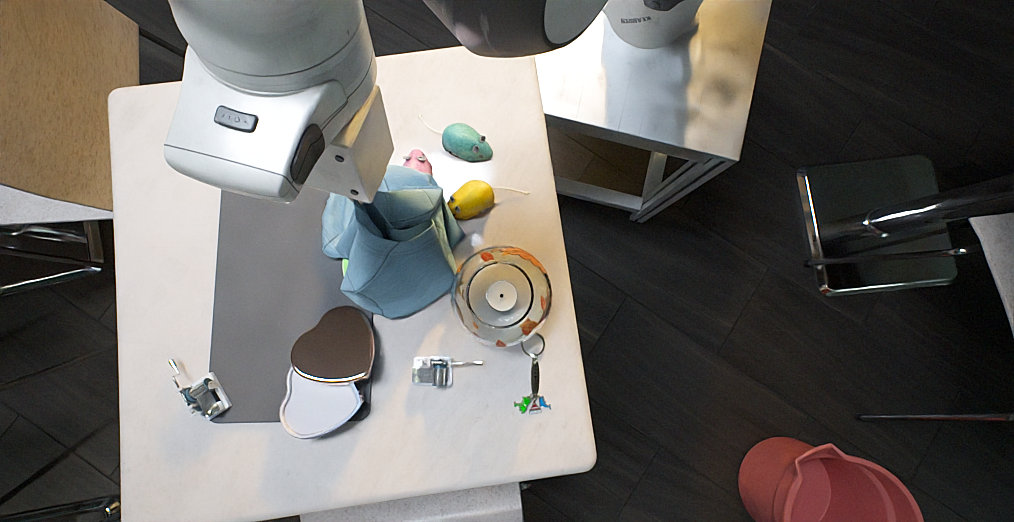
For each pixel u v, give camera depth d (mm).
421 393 576
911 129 1421
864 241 1351
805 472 1293
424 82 625
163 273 592
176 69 1432
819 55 1449
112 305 1344
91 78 845
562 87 812
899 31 1459
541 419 573
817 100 1431
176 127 232
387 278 523
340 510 868
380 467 565
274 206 599
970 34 1459
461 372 579
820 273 1349
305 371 531
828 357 1338
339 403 546
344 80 246
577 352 585
